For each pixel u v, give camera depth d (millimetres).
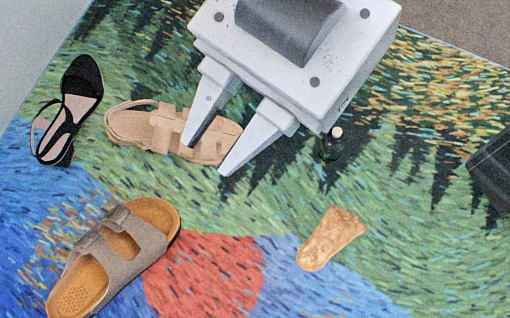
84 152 797
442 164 776
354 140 794
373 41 252
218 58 290
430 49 853
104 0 908
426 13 1869
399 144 790
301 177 774
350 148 789
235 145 286
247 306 706
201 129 295
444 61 844
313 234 741
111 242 724
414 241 733
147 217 737
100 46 870
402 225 743
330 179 772
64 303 685
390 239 735
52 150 738
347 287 712
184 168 783
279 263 727
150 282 720
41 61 838
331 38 257
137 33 878
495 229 736
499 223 739
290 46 250
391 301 703
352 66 253
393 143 791
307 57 252
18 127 817
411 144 789
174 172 781
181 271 726
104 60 859
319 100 255
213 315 702
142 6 900
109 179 780
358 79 278
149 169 784
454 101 815
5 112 797
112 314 704
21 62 786
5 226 755
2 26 706
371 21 253
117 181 778
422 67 840
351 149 789
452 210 749
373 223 745
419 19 1859
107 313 705
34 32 786
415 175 771
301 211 754
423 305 699
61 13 835
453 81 829
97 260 712
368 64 275
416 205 753
